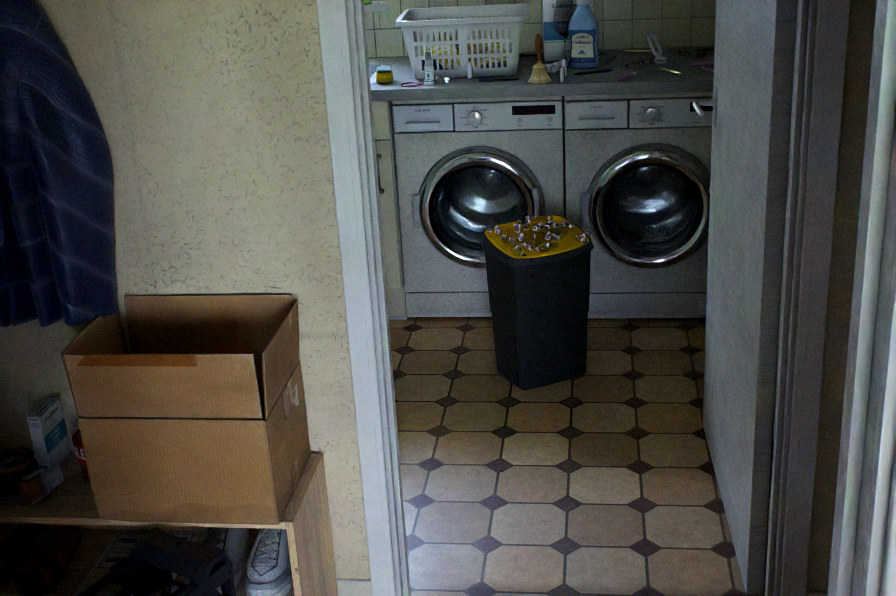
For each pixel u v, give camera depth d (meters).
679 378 3.779
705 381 3.371
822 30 2.081
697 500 3.092
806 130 2.167
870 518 0.898
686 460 3.289
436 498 3.174
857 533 0.943
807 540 2.480
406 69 4.271
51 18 2.262
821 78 2.113
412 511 3.120
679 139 3.953
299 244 2.379
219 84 2.271
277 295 2.414
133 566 2.242
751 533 2.625
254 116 2.287
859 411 0.905
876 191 0.838
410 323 4.336
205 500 2.281
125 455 2.263
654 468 3.258
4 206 2.290
